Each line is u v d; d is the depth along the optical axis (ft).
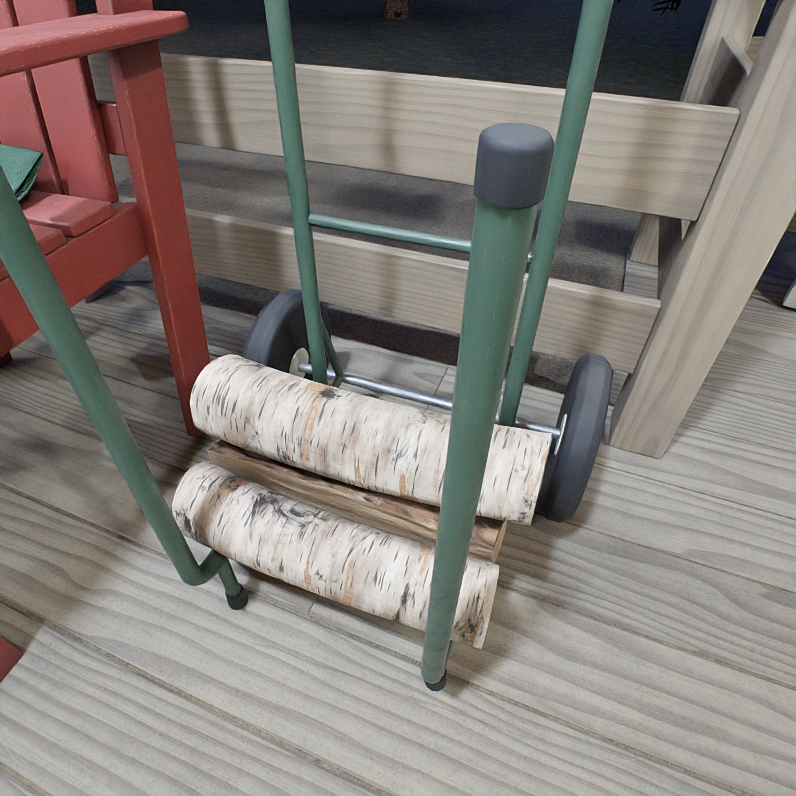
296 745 1.854
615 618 2.209
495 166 0.529
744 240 2.014
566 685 2.009
